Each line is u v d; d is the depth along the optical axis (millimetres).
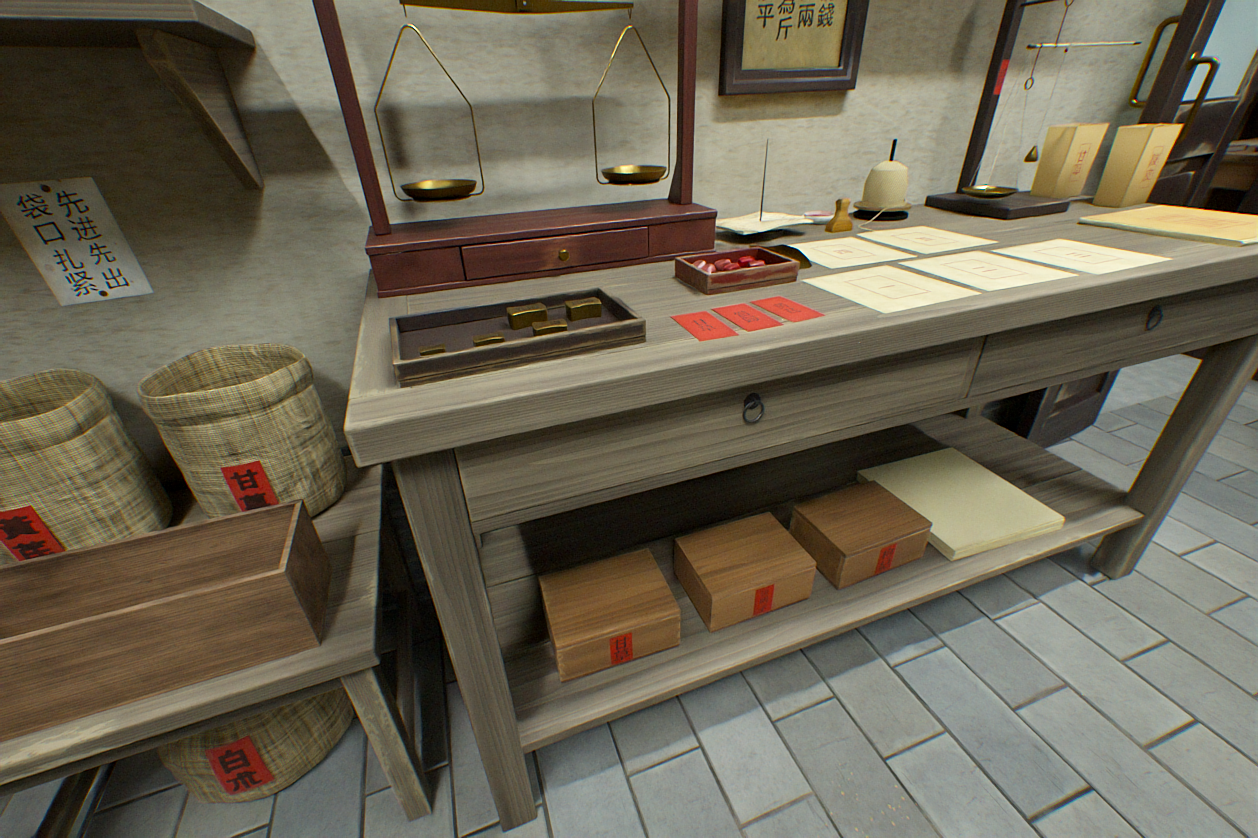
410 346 614
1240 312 954
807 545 1143
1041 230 1020
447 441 517
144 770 1032
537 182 992
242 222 870
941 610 1277
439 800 966
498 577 1145
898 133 1203
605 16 910
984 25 1155
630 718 1079
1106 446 1826
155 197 820
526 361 577
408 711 977
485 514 604
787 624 1018
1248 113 3941
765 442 704
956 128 1248
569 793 967
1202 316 920
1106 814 917
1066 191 1284
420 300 788
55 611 708
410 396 525
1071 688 1109
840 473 1416
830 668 1157
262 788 948
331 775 1009
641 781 980
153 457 986
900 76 1142
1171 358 2364
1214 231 922
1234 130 1462
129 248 836
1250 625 1221
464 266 823
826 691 1114
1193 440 1137
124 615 598
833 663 1167
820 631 1003
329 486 929
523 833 917
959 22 1132
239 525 738
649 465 654
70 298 840
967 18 1134
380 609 780
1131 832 895
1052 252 885
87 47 728
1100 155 1440
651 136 1024
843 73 1078
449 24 844
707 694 1116
